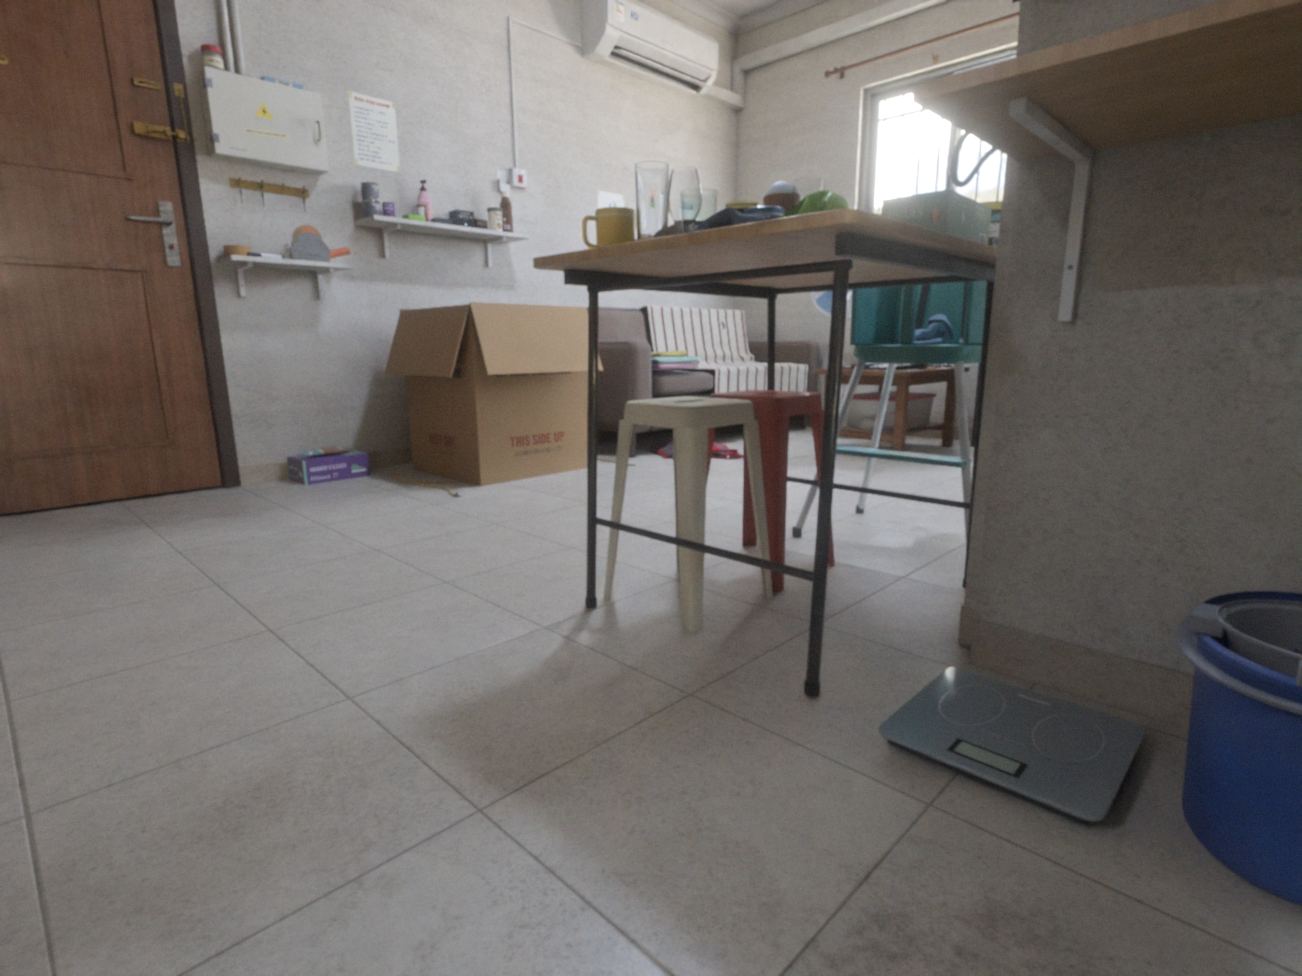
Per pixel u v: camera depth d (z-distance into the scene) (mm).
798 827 817
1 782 916
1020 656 1168
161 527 2224
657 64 3942
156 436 2660
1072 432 1069
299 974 631
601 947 657
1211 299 928
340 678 1196
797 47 4322
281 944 663
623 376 3391
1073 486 1079
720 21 4515
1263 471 918
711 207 4742
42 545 2030
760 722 1045
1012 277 1094
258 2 2695
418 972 632
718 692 1137
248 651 1306
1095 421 1045
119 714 1084
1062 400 1072
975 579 1266
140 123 2482
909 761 945
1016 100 784
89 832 819
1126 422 1017
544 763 947
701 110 4537
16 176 2283
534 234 3752
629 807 855
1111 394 1025
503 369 2720
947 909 697
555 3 3641
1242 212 893
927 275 1559
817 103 4366
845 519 2251
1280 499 910
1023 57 707
